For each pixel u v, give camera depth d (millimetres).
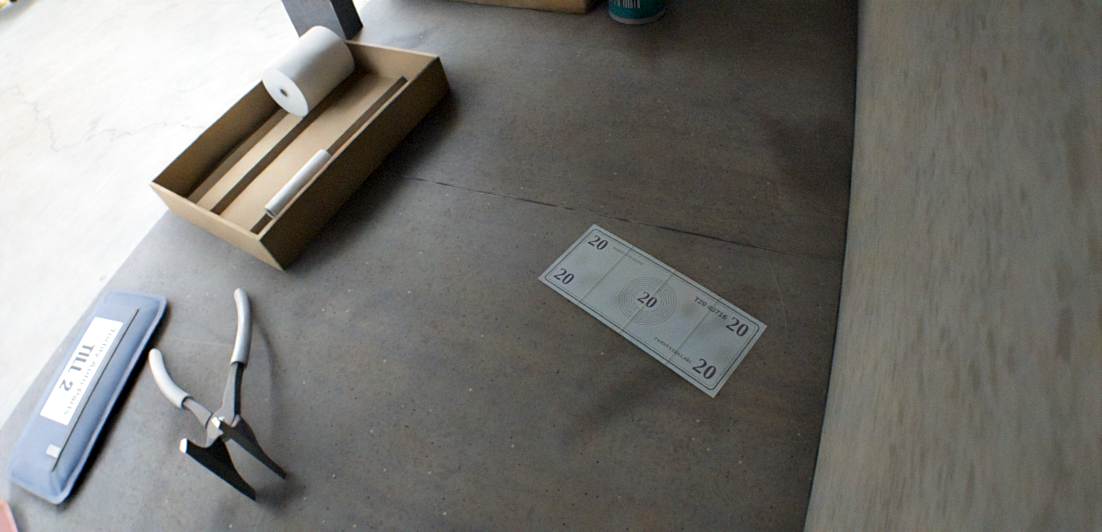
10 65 2385
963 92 186
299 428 383
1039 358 101
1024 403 103
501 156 527
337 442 374
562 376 384
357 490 351
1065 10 109
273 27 1905
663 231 448
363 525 336
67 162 1615
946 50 216
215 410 400
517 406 375
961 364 144
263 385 409
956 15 205
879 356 242
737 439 340
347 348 420
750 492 319
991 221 143
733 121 515
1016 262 122
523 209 483
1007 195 135
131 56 2028
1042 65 121
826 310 385
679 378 371
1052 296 101
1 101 2106
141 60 1979
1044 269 107
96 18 2459
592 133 530
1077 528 72
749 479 324
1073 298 92
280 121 614
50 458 369
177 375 424
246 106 596
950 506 125
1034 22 127
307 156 566
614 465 342
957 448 132
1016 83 137
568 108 557
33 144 1755
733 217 447
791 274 407
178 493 360
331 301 450
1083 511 72
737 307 397
